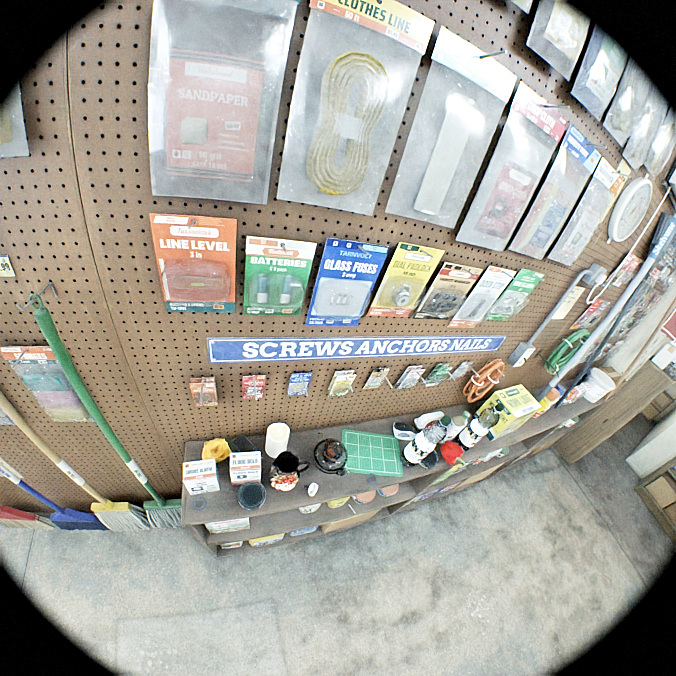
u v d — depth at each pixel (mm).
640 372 1662
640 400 1647
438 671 898
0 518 755
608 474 2165
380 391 956
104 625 760
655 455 2057
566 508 1798
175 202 388
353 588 1207
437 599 1207
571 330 1170
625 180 609
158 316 512
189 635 860
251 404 791
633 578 1283
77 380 465
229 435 873
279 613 1043
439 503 1709
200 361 624
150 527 1191
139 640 770
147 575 1007
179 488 1060
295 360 715
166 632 838
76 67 218
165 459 871
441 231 576
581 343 1235
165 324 529
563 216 596
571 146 474
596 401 1620
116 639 735
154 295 480
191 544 1195
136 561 1038
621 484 2076
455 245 613
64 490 850
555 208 568
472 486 1861
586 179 576
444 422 798
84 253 383
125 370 571
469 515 1666
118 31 211
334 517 1090
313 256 531
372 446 989
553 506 1803
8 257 328
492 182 489
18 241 322
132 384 605
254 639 922
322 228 497
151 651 752
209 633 893
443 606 1177
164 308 505
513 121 436
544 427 1283
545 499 1850
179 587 1015
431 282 672
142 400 650
